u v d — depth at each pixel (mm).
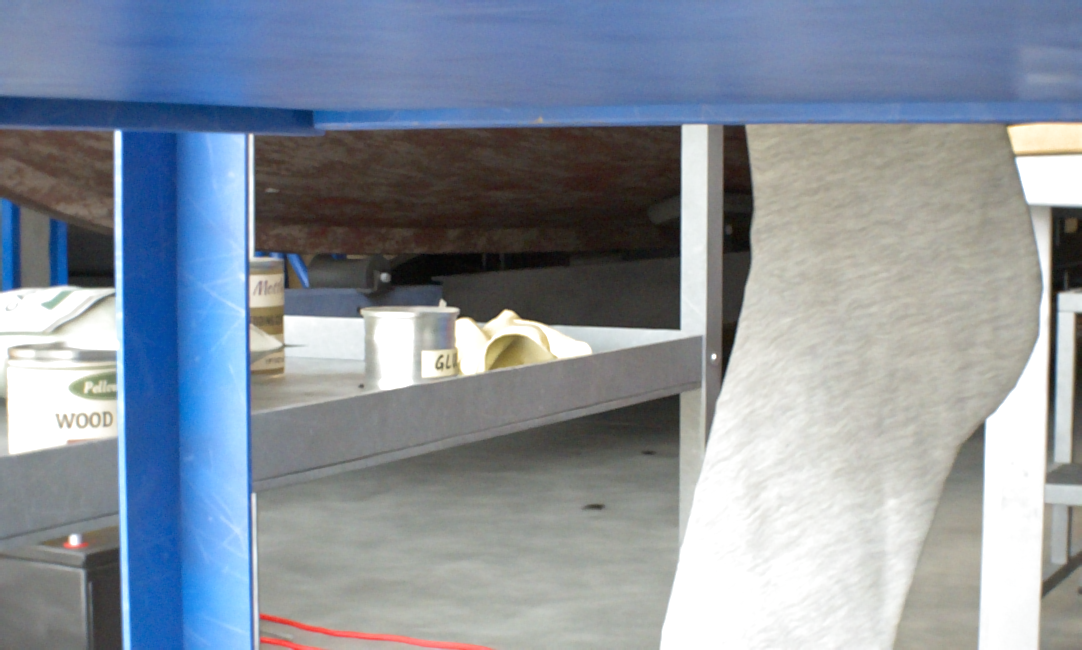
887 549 662
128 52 379
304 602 3118
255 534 1926
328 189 3669
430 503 4100
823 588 670
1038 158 1071
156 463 760
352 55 395
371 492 4242
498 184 3982
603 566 3428
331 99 602
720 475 692
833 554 668
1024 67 416
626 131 3907
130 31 326
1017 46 354
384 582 3282
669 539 3690
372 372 1444
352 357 1857
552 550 3578
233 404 758
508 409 1366
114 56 390
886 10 286
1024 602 1155
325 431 1161
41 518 939
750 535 685
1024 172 1097
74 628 2514
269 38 346
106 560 2533
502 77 479
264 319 1647
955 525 3827
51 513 945
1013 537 1151
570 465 4661
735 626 688
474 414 1322
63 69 431
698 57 399
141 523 754
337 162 3574
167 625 769
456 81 498
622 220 4790
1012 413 1145
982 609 1177
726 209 4649
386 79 487
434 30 330
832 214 664
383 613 3043
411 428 1250
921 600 3133
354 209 3828
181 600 777
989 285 649
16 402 1099
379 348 1438
